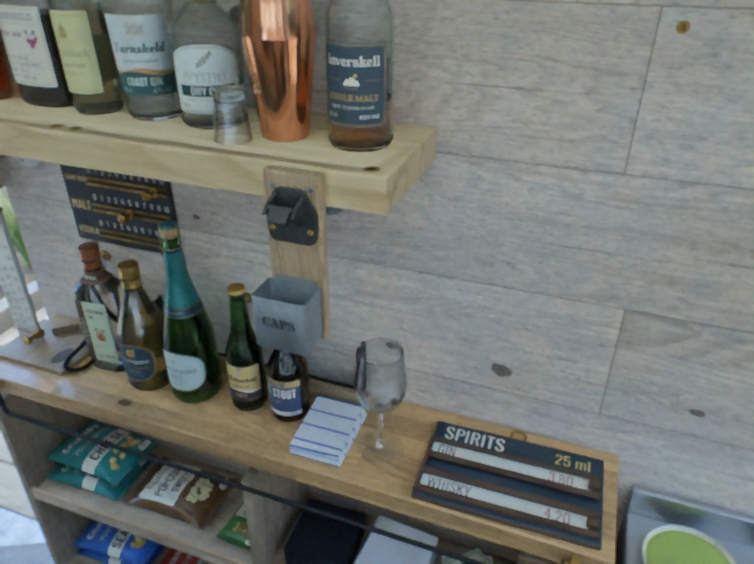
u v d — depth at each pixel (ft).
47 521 4.487
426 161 2.619
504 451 3.151
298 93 2.395
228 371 3.344
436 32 2.501
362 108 2.294
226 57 2.512
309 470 3.086
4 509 6.381
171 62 2.667
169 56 2.648
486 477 3.005
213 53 2.477
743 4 2.110
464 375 3.288
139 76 2.625
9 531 6.156
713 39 2.186
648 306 2.740
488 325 3.084
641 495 3.191
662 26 2.220
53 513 4.527
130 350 3.429
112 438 4.329
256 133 2.594
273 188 2.287
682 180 2.441
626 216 2.585
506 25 2.397
